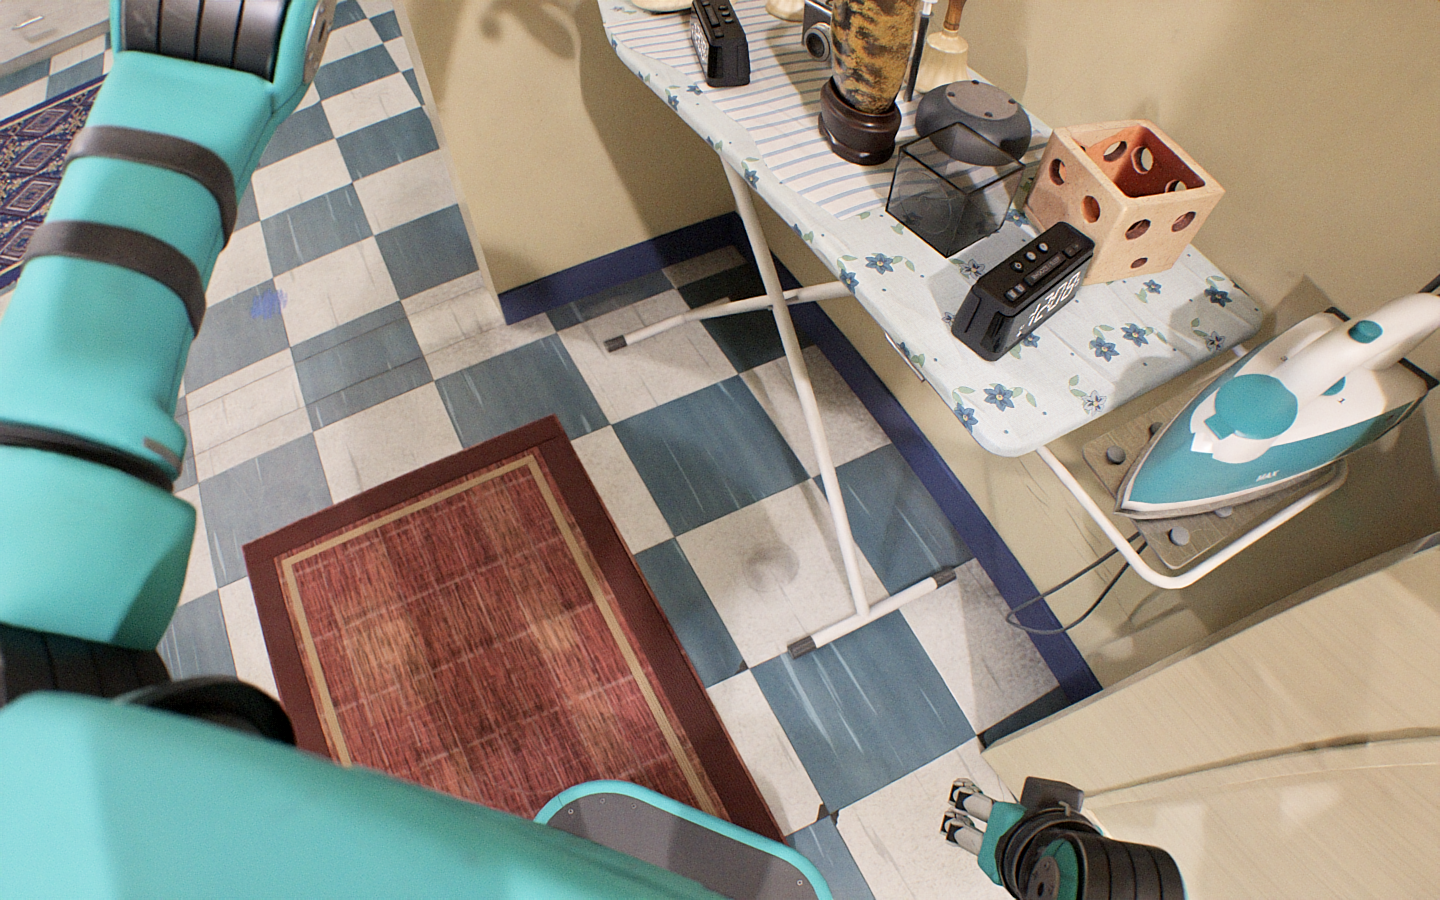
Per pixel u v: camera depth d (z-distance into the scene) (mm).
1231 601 802
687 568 1443
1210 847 737
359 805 118
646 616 1402
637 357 1691
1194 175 504
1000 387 538
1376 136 484
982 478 1275
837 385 1602
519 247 1597
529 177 1446
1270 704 568
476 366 1729
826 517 1461
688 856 961
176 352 265
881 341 1407
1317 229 543
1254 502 482
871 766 1231
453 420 1664
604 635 1396
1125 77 645
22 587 195
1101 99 685
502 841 117
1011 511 1227
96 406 222
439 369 1737
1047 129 683
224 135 263
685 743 1287
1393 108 470
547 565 1474
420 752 1326
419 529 1541
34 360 215
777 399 1600
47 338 219
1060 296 537
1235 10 528
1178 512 476
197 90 262
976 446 1253
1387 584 428
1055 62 715
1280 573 716
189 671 1447
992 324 517
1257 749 606
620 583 1439
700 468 1541
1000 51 780
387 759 1324
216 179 261
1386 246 505
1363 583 442
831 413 1570
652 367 1674
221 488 1652
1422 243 485
